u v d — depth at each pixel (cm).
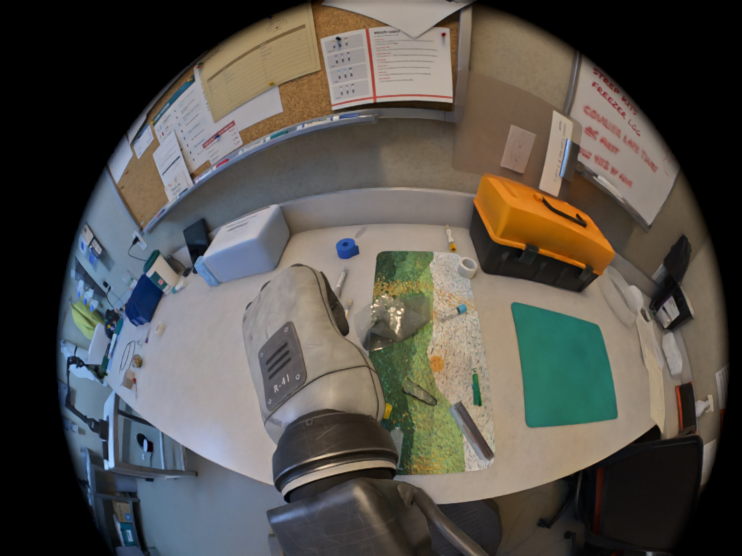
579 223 25.9
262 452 28.2
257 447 28.5
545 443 27.6
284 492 6.5
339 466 6.6
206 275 39.9
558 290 41.0
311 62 10.0
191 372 33.9
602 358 32.9
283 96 15.8
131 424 96.0
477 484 26.2
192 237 39.9
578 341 34.7
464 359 33.9
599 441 26.0
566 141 16.8
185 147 13.8
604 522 34.2
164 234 34.5
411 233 47.6
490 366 33.5
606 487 41.4
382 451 7.9
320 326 10.7
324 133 27.3
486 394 31.4
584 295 40.9
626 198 19.3
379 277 41.3
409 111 22.4
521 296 39.7
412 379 32.8
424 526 7.2
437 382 32.5
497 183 29.4
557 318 37.1
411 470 27.4
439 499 25.7
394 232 47.9
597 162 17.3
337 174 37.5
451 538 5.2
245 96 11.6
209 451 27.3
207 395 31.8
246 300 41.1
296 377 9.2
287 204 41.4
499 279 41.5
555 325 36.3
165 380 32.9
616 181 17.6
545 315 37.3
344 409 8.8
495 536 64.5
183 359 35.4
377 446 7.7
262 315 11.6
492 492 25.4
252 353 11.3
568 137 15.8
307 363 9.5
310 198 41.1
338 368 9.4
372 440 7.8
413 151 32.5
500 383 32.3
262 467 27.2
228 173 28.8
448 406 30.9
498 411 30.5
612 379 30.6
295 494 6.4
